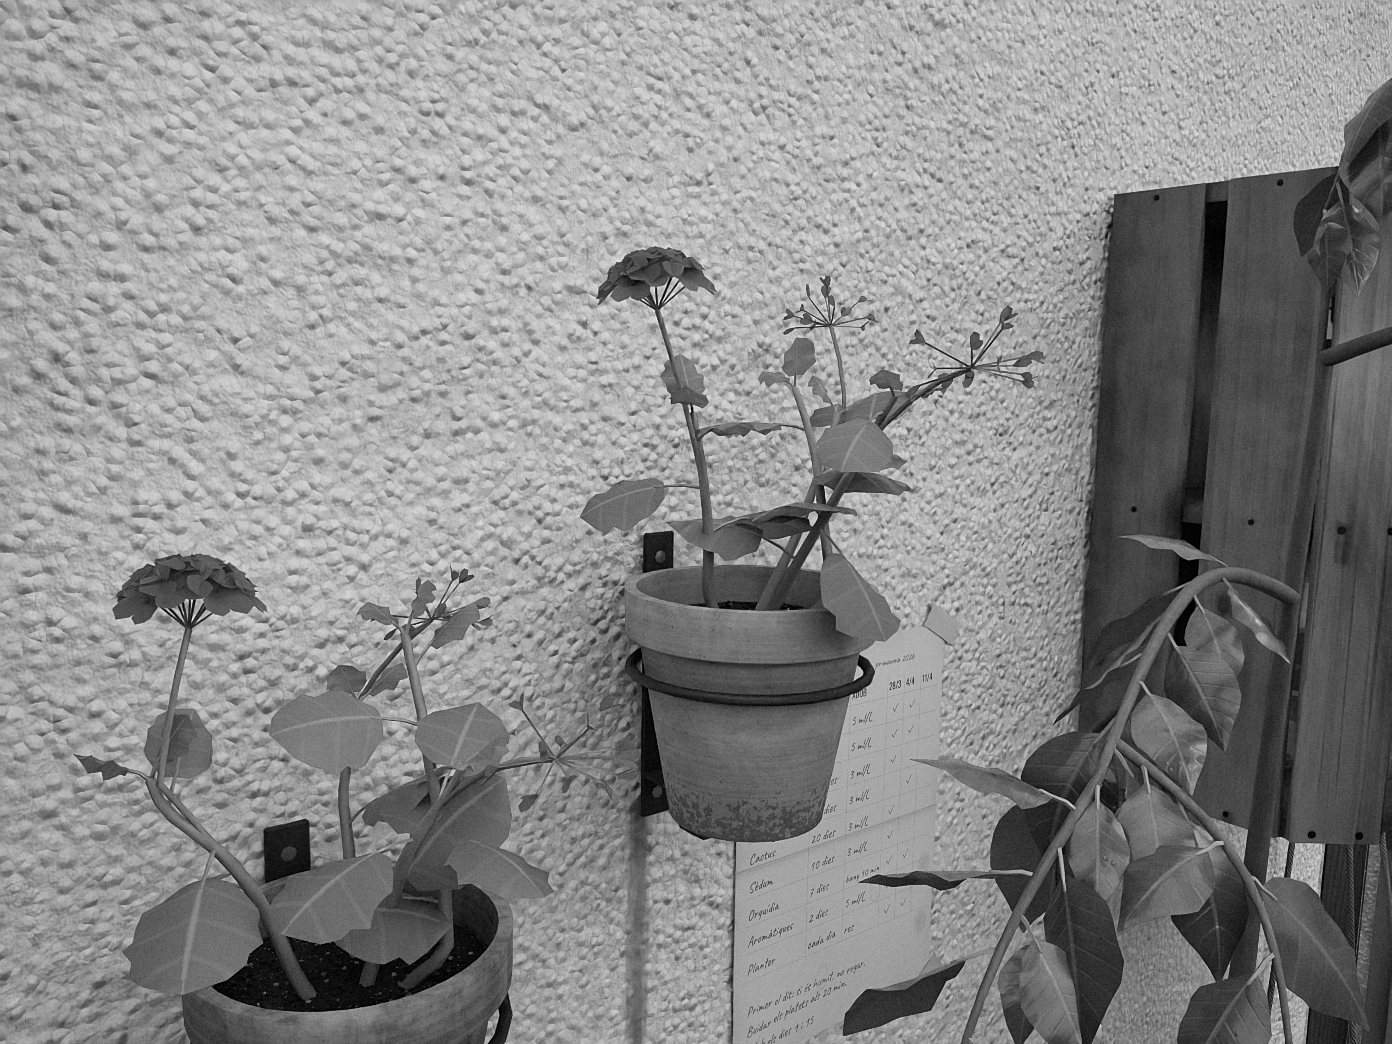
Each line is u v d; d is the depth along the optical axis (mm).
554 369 623
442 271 575
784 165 709
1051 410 921
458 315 582
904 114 771
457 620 497
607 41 620
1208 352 1047
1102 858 350
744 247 698
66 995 503
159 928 400
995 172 841
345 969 496
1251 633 865
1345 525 821
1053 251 898
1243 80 1048
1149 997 1150
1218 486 877
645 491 559
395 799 500
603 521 554
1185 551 491
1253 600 862
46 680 484
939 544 851
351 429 555
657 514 679
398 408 569
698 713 572
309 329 535
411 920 460
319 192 531
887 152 766
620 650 675
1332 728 842
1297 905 350
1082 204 913
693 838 730
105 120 472
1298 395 826
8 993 489
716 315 689
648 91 640
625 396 655
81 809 499
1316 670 836
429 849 469
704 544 562
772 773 576
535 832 653
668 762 602
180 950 391
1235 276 855
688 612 553
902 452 812
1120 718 388
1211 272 1033
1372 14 1200
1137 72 941
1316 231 514
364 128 540
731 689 561
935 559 851
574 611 651
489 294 593
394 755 589
